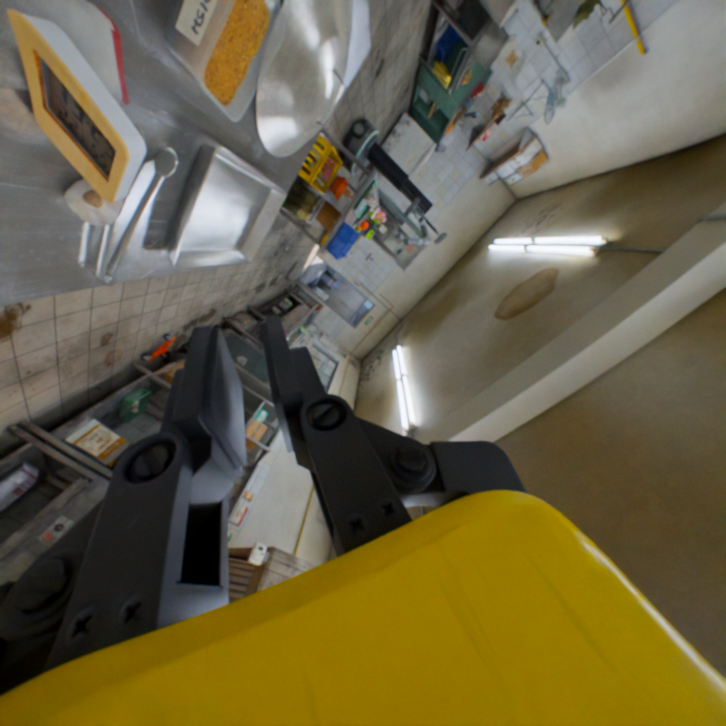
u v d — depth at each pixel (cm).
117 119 17.2
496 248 384.1
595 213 225.5
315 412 5.0
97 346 144.5
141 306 160.5
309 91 43.2
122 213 34.1
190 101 31.0
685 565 68.0
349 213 186.5
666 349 112.2
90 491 121.8
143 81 24.4
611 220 200.2
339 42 39.9
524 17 182.7
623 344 125.2
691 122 153.5
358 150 262.1
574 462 122.0
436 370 312.6
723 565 61.9
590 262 195.8
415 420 278.6
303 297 593.8
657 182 174.5
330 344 598.7
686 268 102.2
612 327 122.4
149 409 224.2
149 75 24.4
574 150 260.3
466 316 334.6
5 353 91.5
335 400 5.3
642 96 164.8
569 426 135.8
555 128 256.6
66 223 27.7
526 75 228.5
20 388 108.0
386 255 536.5
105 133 17.5
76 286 34.7
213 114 35.7
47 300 96.7
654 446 95.8
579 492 111.5
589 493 107.6
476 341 276.5
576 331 141.8
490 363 232.8
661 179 172.3
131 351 182.2
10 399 105.7
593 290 177.0
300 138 53.8
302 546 238.4
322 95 46.2
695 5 121.4
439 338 363.9
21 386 108.0
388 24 165.8
